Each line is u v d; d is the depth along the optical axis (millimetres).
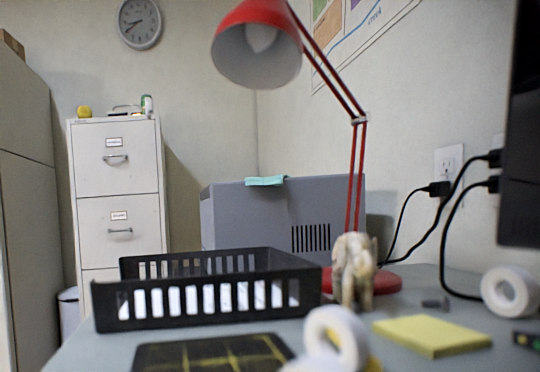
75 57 2119
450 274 618
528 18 322
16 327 1526
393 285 521
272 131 1853
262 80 525
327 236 807
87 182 1563
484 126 593
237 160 2195
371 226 954
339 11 1064
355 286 443
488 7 575
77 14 2101
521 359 295
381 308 457
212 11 2124
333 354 295
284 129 1652
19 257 1591
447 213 684
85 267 1590
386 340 354
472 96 614
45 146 1989
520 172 326
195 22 2126
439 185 660
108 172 1562
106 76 2133
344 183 799
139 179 1569
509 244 336
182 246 2224
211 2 2120
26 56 2109
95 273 1594
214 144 2183
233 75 526
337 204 802
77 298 1913
